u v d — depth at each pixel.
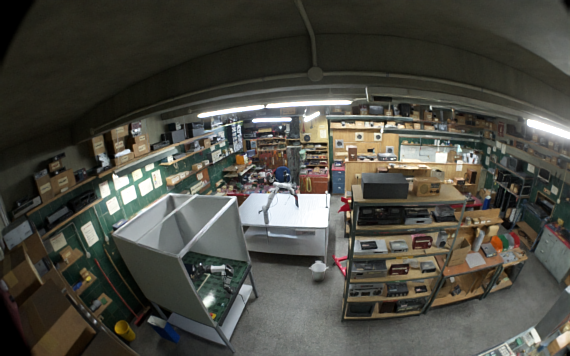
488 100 0.707
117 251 2.165
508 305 1.577
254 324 2.460
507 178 3.913
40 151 0.918
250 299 2.938
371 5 0.467
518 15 0.179
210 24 0.545
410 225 1.831
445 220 1.761
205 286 2.272
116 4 0.208
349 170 4.416
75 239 1.421
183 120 3.897
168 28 0.468
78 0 0.109
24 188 0.688
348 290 2.190
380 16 0.543
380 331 2.153
